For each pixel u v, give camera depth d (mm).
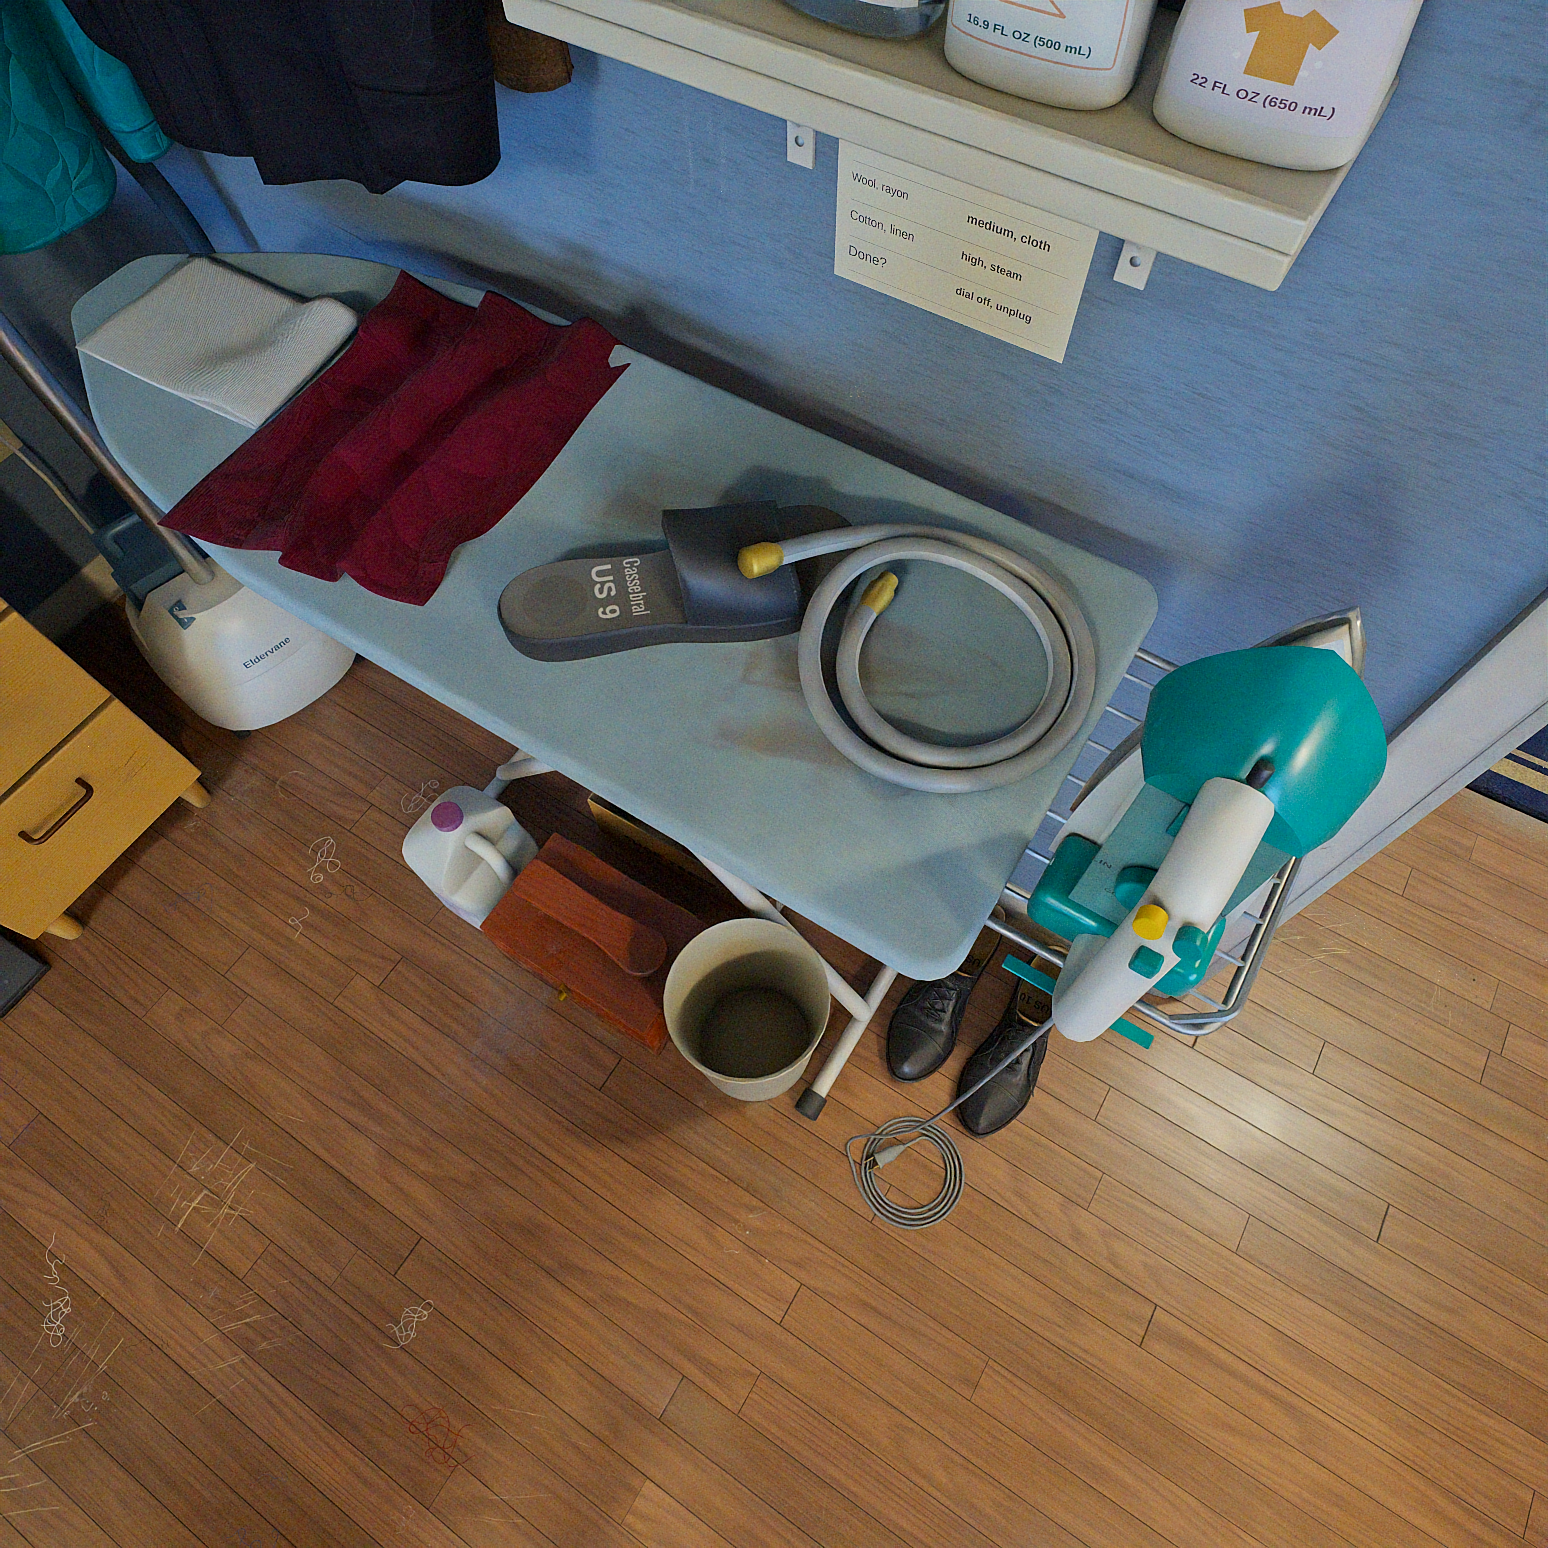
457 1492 1229
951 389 828
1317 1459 1233
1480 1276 1323
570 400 853
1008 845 662
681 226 850
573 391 856
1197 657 914
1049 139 461
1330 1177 1381
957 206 698
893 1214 1367
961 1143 1408
